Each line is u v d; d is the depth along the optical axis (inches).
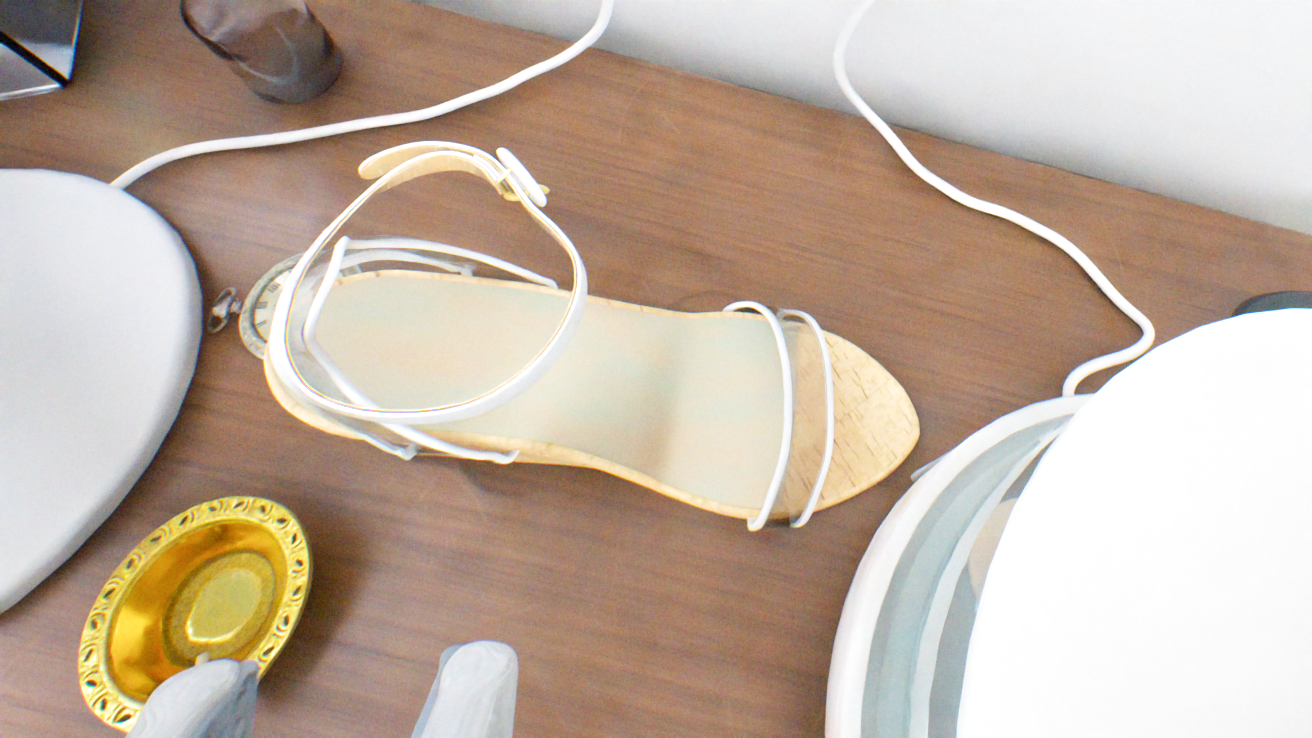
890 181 17.90
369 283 12.32
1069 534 6.44
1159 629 6.00
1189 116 17.65
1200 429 6.85
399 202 16.54
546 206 16.81
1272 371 7.20
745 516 14.18
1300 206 19.58
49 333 13.87
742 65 20.05
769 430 14.80
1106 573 6.25
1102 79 17.27
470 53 18.34
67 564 13.28
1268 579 6.12
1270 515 6.38
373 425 11.60
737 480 14.35
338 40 18.15
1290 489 6.51
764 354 15.43
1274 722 5.65
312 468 14.19
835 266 16.84
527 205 10.50
